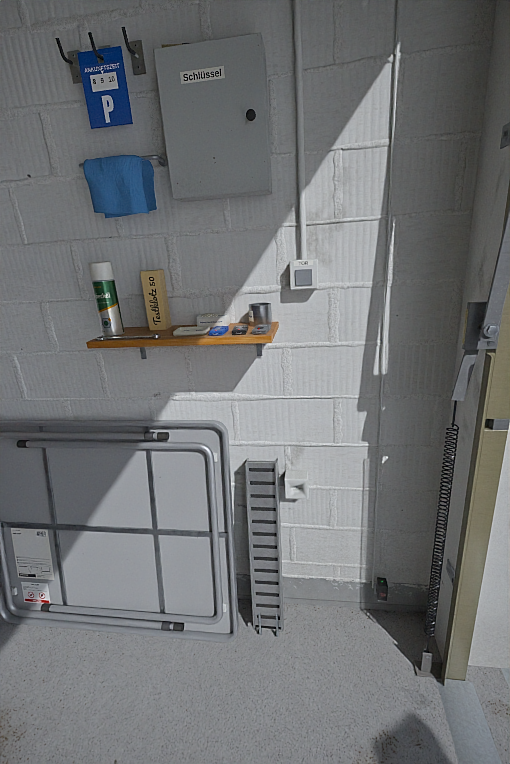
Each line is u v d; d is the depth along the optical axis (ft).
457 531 3.433
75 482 4.283
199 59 2.696
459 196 2.971
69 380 4.033
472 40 2.646
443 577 3.844
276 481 3.835
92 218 3.424
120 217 3.382
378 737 3.357
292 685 3.800
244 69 2.679
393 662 3.945
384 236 3.146
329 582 4.479
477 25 2.611
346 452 3.877
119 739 3.467
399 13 2.626
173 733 3.484
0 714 3.724
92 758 3.348
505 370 2.667
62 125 3.192
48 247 3.571
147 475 4.135
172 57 2.714
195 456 4.015
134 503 4.215
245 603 4.716
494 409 2.772
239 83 2.712
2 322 3.909
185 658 4.123
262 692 3.758
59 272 3.638
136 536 4.280
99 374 3.955
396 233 3.120
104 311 3.251
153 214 3.336
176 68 2.733
